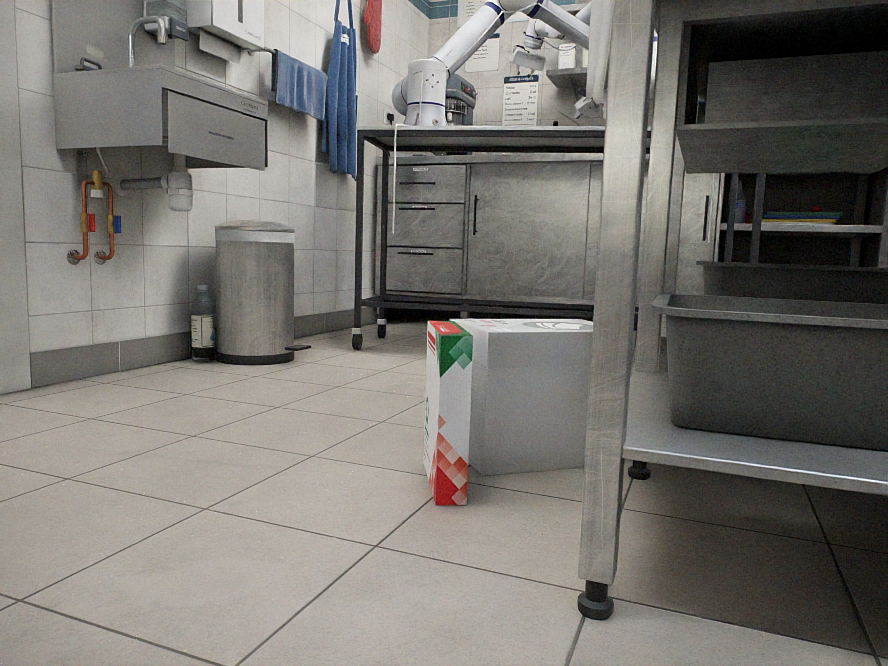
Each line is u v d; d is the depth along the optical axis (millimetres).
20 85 1724
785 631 742
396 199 3485
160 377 2017
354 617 741
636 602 794
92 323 1982
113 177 2012
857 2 1037
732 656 692
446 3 4004
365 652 677
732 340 768
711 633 733
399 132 2560
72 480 1132
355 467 1249
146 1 2049
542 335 1221
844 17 1197
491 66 3939
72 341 1924
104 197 1988
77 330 1937
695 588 832
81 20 1857
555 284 3244
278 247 2270
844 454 727
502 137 2650
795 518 1072
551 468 1267
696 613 774
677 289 3056
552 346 1231
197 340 2282
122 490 1094
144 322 2166
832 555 940
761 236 3498
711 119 1377
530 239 3268
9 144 1697
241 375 2090
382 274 3028
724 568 889
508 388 1217
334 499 1086
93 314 1983
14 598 756
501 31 3898
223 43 2336
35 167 1779
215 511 1021
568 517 1045
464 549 920
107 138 1753
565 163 3162
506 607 773
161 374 2063
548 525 1011
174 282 2275
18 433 1392
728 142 1353
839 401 744
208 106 1825
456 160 3340
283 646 683
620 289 703
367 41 3370
